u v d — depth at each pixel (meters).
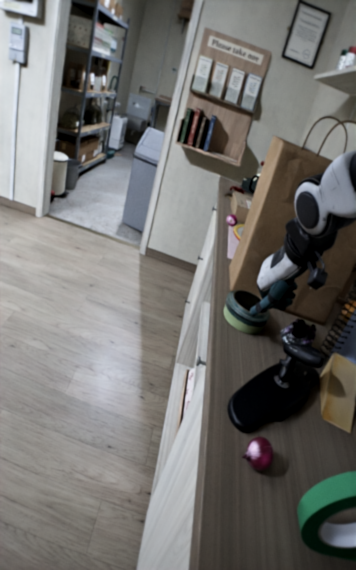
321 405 0.541
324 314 0.763
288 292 0.595
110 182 4.139
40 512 1.071
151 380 1.740
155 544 0.723
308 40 1.961
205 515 0.347
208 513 0.349
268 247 0.711
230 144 2.337
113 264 2.561
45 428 1.334
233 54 2.069
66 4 2.137
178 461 0.743
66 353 1.705
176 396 1.525
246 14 1.959
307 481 0.417
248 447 0.408
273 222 0.685
